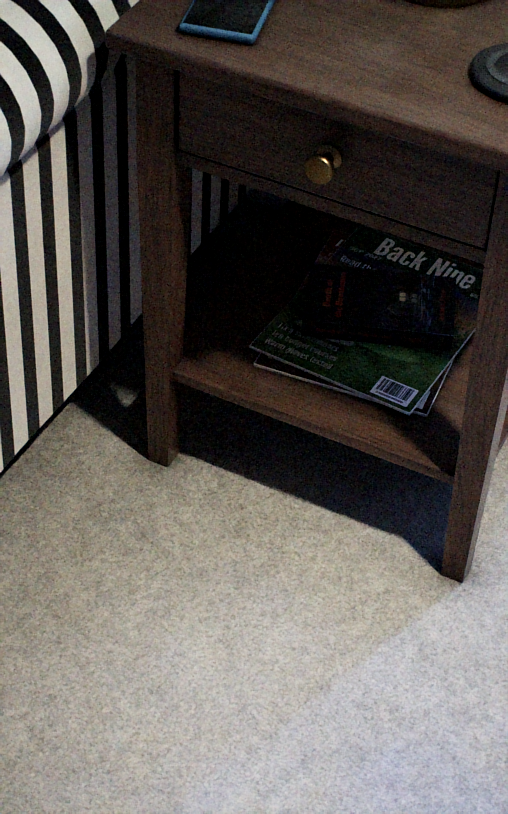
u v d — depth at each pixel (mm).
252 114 1601
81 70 1632
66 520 1924
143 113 1659
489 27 1616
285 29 1600
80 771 1679
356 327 1911
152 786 1669
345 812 1656
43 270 1793
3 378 1794
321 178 1571
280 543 1910
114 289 1979
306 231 2086
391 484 1984
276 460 2007
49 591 1847
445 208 1564
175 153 1678
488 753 1712
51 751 1695
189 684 1762
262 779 1680
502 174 1506
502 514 1956
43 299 1817
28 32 1576
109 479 1974
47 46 1588
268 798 1664
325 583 1869
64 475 1976
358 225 2098
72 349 1928
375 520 1942
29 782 1668
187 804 1656
